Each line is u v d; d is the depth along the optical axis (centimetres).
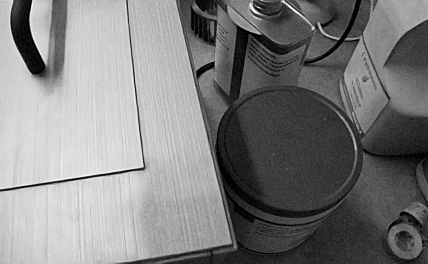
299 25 37.6
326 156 31.2
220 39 44.4
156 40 21.2
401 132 42.9
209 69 55.7
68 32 21.3
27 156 16.7
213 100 52.5
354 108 48.7
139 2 23.1
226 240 15.1
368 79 44.3
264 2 36.0
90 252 14.6
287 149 31.4
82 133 17.5
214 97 52.8
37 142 17.1
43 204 15.6
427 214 39.8
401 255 39.4
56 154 16.8
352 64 48.8
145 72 19.9
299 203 28.7
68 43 20.7
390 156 48.7
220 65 48.0
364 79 45.3
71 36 21.1
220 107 51.9
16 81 19.1
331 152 31.4
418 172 46.0
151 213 15.7
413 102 39.9
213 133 49.6
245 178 29.8
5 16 22.0
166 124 18.1
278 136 32.1
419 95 40.1
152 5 23.0
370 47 43.3
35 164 16.5
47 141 17.2
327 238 42.3
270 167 30.4
